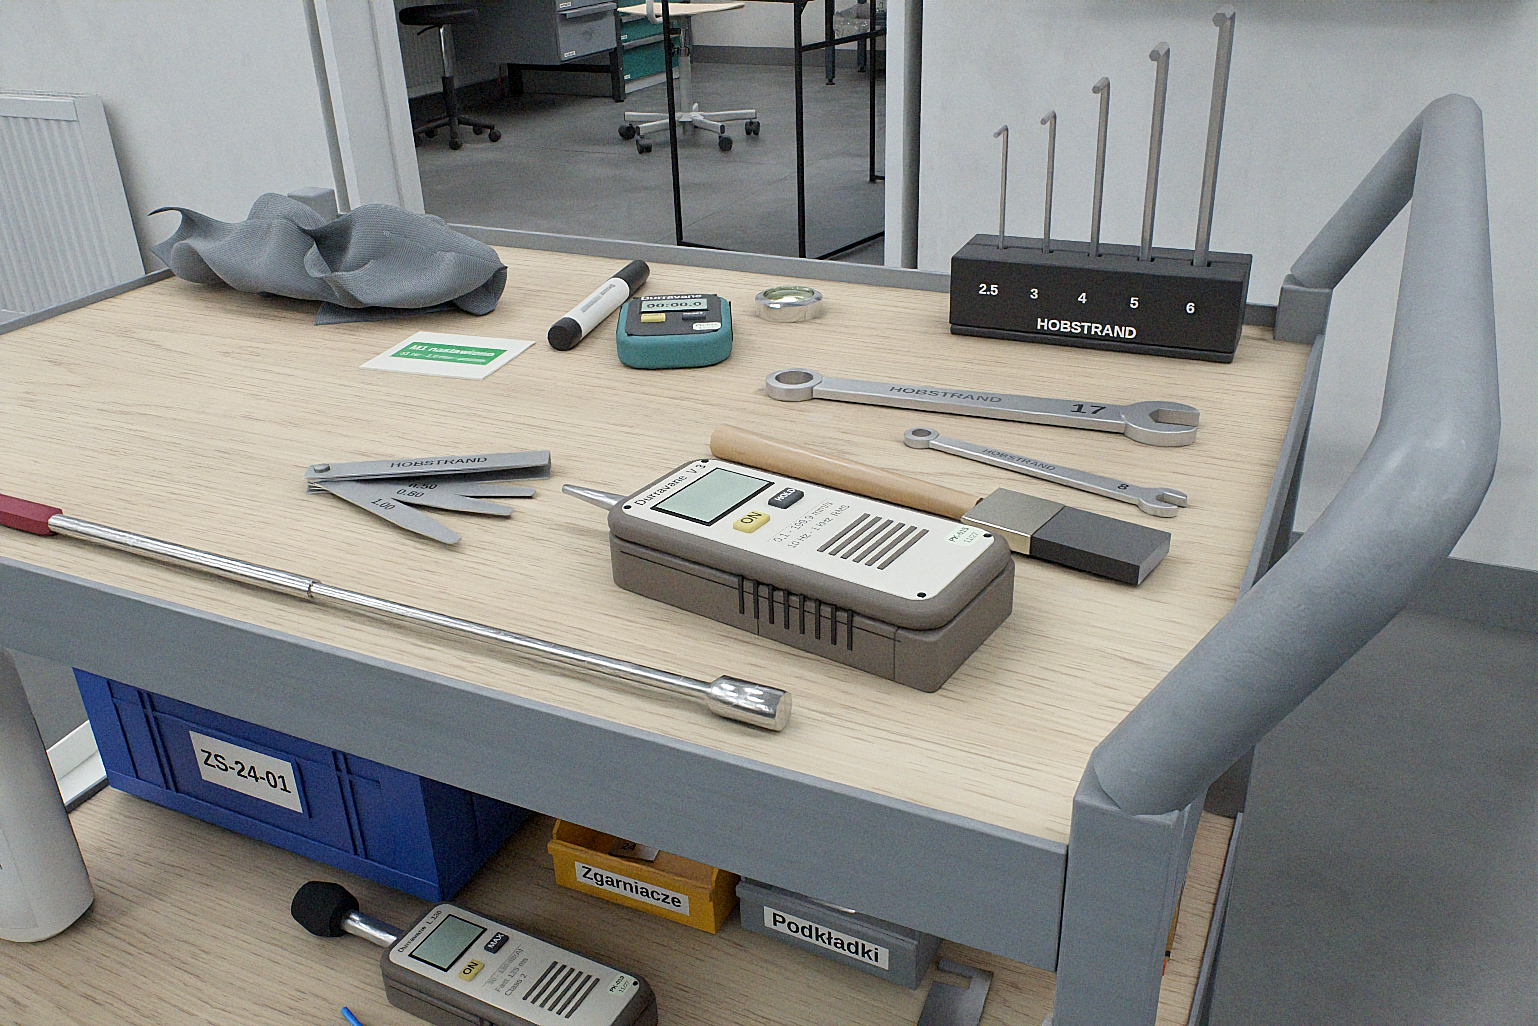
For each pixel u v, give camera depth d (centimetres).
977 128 201.5
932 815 34.4
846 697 41.5
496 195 480.9
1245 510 52.2
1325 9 174.5
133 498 56.5
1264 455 56.8
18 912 75.3
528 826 84.9
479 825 79.3
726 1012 70.7
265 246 80.0
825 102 640.0
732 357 70.1
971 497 51.3
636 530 46.4
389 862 78.2
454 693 40.8
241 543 52.4
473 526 53.1
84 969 75.0
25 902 75.1
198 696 47.1
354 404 65.7
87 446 61.9
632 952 74.8
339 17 248.2
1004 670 42.5
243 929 77.4
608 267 86.6
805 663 43.3
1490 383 29.6
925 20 198.0
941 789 37.2
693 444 59.8
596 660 42.3
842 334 72.9
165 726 82.7
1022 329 70.4
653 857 81.0
